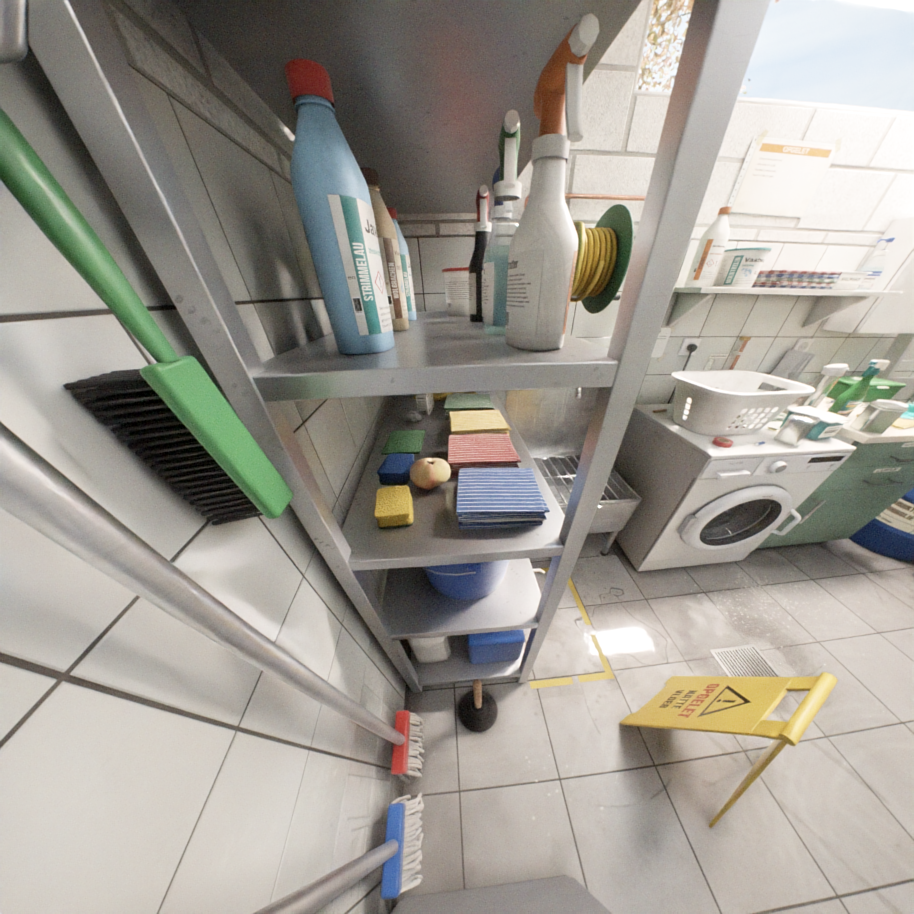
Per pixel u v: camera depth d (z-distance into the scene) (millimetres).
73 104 154
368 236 288
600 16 250
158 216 191
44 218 122
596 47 285
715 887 662
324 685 335
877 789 790
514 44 281
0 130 108
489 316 439
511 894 599
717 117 181
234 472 216
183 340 255
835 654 1116
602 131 846
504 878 687
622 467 1560
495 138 469
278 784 319
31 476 113
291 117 391
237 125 343
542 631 745
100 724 168
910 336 1272
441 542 516
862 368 1465
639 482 1423
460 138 467
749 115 839
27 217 152
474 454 693
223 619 205
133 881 172
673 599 1361
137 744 187
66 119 170
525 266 299
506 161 325
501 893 612
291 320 453
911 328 1190
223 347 251
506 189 358
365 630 677
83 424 177
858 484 1214
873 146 900
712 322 1257
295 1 229
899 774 814
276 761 321
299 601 414
